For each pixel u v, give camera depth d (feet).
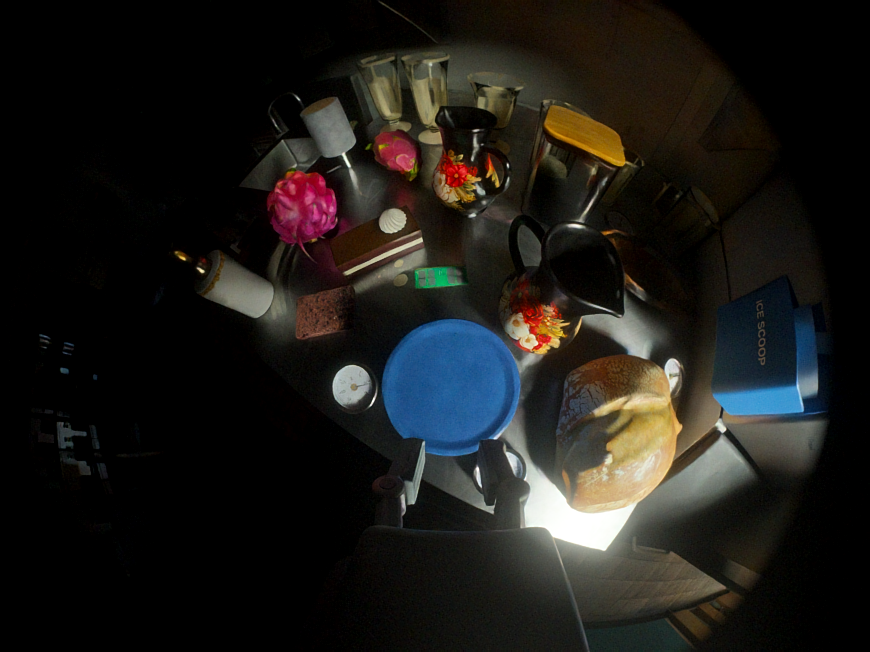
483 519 2.897
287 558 3.366
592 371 0.674
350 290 1.017
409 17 0.398
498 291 0.952
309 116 0.782
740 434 0.291
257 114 1.711
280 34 0.447
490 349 0.604
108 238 3.995
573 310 0.490
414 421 0.594
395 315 0.995
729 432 0.791
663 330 0.781
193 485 2.840
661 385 0.524
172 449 3.048
